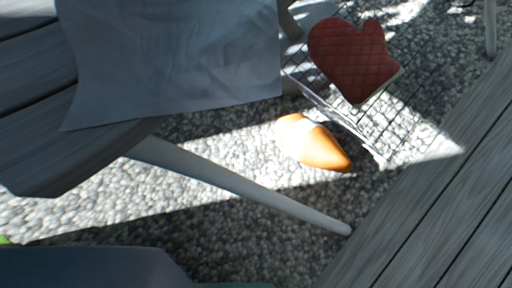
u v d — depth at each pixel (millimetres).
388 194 1012
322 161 953
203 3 380
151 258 468
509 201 1016
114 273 406
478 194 1022
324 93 1155
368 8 1323
